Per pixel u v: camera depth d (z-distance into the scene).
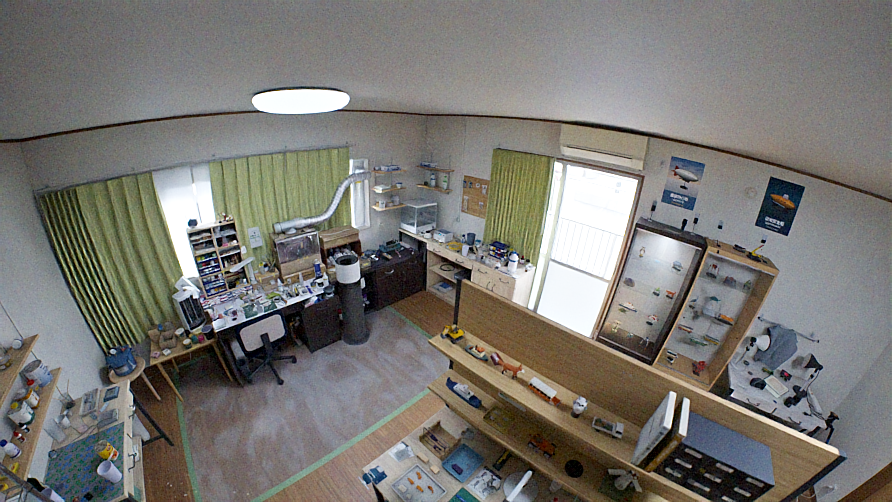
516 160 3.023
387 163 3.606
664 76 0.520
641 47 0.398
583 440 0.737
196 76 0.657
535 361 1.014
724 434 0.530
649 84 0.623
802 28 0.159
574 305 3.135
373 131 3.286
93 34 0.224
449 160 3.743
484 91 1.295
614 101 1.001
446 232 3.774
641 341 2.378
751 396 1.415
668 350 2.263
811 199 1.269
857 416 0.946
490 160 3.320
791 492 0.400
